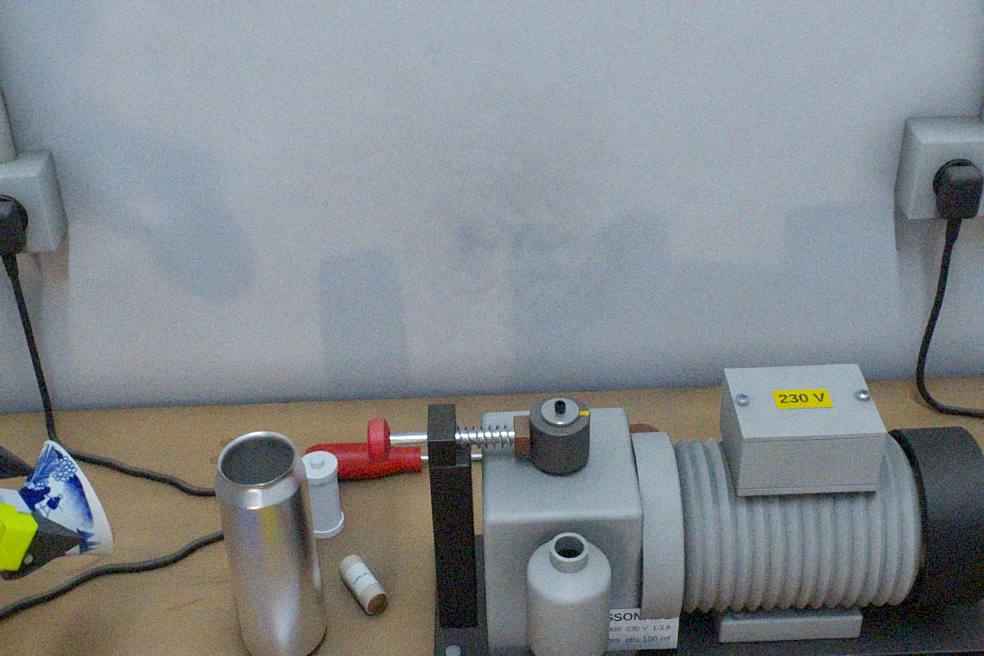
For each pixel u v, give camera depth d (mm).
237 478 908
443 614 939
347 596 994
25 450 1153
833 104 1064
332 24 1016
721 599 889
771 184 1103
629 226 1122
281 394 1211
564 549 823
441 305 1161
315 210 1106
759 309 1172
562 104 1058
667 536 858
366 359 1191
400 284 1148
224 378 1199
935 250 1143
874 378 1218
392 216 1111
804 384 878
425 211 1109
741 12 1019
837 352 1200
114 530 1063
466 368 1200
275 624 908
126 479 1116
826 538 866
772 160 1090
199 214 1105
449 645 934
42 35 1015
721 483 877
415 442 871
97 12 1006
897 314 1179
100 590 1007
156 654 951
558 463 862
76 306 1152
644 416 1168
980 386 1191
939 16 1025
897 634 930
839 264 1148
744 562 868
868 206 1117
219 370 1194
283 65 1033
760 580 873
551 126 1068
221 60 1030
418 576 1009
